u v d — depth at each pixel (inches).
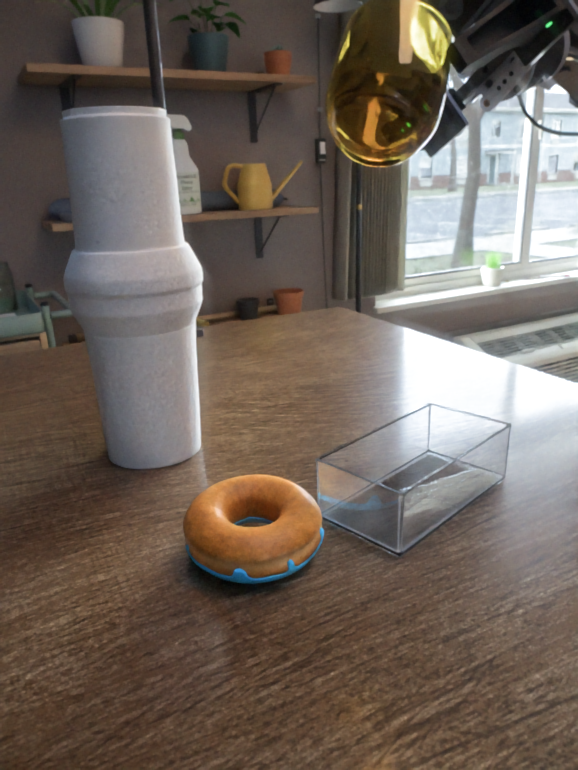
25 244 63.28
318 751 10.58
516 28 15.55
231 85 64.83
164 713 11.46
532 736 10.70
